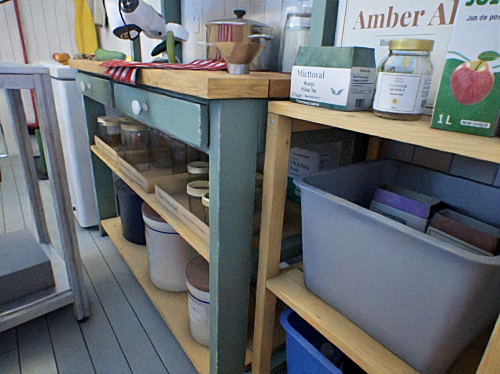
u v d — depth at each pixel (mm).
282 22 1095
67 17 2924
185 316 1105
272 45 1152
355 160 878
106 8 1264
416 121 468
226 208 664
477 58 365
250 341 1020
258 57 1020
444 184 724
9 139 2937
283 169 652
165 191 1021
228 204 663
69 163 1697
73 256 1093
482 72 364
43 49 2894
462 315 448
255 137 650
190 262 1011
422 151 801
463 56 373
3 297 1038
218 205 650
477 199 676
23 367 1008
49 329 1151
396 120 467
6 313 1011
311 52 565
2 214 1934
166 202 939
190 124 640
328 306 657
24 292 1078
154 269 1208
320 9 662
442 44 499
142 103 832
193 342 1005
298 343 727
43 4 2797
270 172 647
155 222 1116
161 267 1183
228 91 568
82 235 1757
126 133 1631
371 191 807
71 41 2997
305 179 655
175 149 1392
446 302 450
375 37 582
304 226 653
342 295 616
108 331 1156
